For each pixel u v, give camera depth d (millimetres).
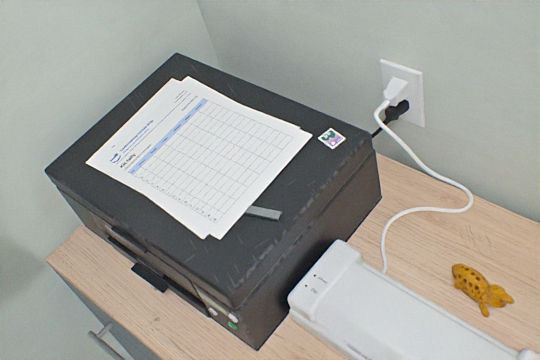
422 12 846
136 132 1045
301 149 939
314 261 952
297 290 905
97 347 1387
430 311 842
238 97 1045
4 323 1162
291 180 906
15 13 944
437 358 798
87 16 1039
